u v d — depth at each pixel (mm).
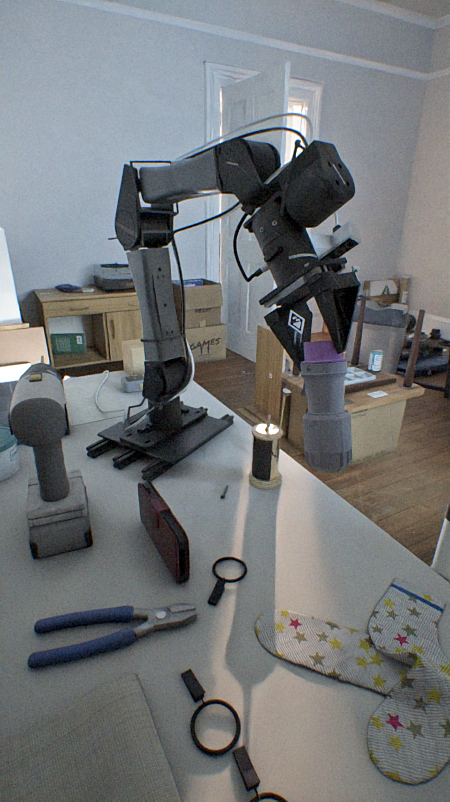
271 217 533
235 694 425
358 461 2205
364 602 527
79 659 455
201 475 772
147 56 2979
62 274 3234
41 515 568
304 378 541
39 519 570
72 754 363
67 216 3108
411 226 4552
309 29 3428
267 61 3367
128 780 338
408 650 464
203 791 354
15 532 630
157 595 532
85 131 2969
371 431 2163
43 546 576
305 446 553
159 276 748
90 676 439
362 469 2166
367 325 3088
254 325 3532
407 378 2124
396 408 2193
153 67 3020
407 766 369
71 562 579
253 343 3591
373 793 354
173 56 3053
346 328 527
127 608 495
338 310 532
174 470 786
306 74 3550
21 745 369
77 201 3103
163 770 349
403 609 514
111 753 355
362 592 541
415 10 3721
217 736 391
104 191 3161
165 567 573
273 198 533
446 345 4197
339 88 3731
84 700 399
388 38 3776
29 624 492
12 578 552
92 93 2908
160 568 572
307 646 468
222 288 3848
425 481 2078
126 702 392
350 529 648
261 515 674
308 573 568
